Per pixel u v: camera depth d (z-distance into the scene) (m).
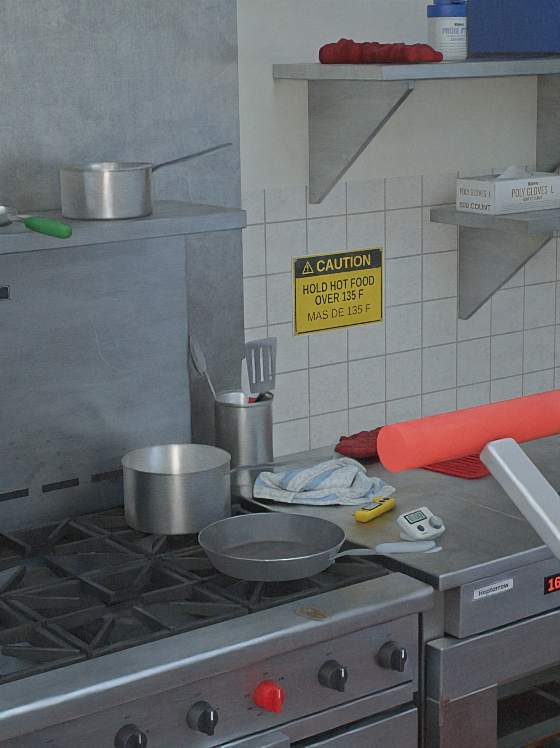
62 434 2.978
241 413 3.115
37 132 2.909
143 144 3.049
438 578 2.613
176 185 3.111
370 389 3.518
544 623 2.786
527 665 2.777
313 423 3.435
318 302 3.380
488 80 3.573
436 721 2.679
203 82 3.108
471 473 3.182
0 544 2.885
